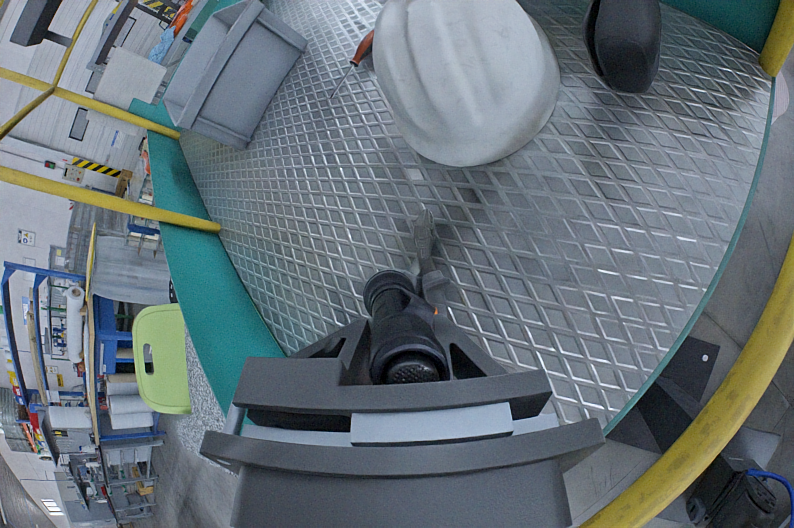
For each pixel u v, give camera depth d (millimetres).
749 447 180
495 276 304
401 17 250
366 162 416
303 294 438
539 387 69
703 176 202
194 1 1027
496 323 295
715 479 185
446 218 342
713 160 195
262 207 531
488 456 58
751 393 62
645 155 238
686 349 656
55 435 1605
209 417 651
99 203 378
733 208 181
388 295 159
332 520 51
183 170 785
